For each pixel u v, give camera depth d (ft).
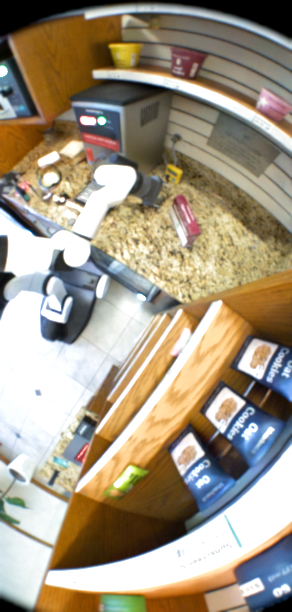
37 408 5.094
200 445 0.741
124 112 0.894
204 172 2.123
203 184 2.350
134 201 2.298
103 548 0.467
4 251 0.968
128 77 0.621
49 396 5.124
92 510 0.784
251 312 0.814
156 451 0.927
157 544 0.613
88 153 1.393
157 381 1.835
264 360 0.709
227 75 0.466
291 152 0.963
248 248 2.363
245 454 0.525
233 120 1.042
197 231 1.876
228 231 2.352
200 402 0.942
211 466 0.596
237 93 0.603
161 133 1.580
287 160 1.099
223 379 0.949
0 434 4.973
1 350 5.061
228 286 2.337
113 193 1.326
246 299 0.735
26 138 1.869
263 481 0.172
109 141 1.315
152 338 2.807
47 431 5.092
